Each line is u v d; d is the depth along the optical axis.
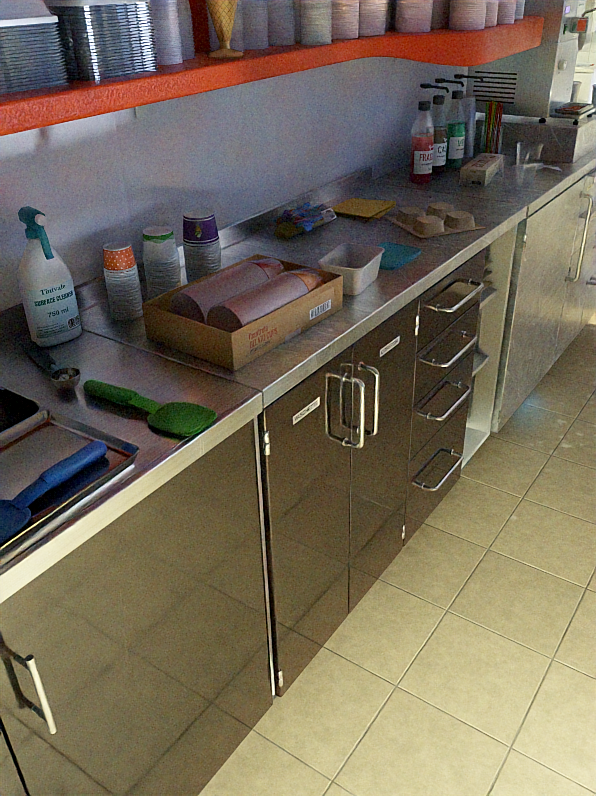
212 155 1.767
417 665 1.875
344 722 1.738
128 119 1.525
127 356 1.349
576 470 2.578
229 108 1.770
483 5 1.933
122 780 1.240
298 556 1.526
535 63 2.505
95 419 1.161
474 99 2.594
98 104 1.157
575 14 2.498
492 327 2.357
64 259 1.490
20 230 1.386
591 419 2.863
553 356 2.976
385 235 1.923
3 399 1.274
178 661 1.282
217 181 1.808
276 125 1.938
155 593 1.168
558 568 2.164
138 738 1.245
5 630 0.922
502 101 2.623
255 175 1.924
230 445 1.227
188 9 1.516
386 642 1.941
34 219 1.269
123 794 1.255
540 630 1.964
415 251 1.782
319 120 2.095
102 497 0.990
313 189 2.149
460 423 2.190
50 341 1.383
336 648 1.928
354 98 2.214
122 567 1.080
